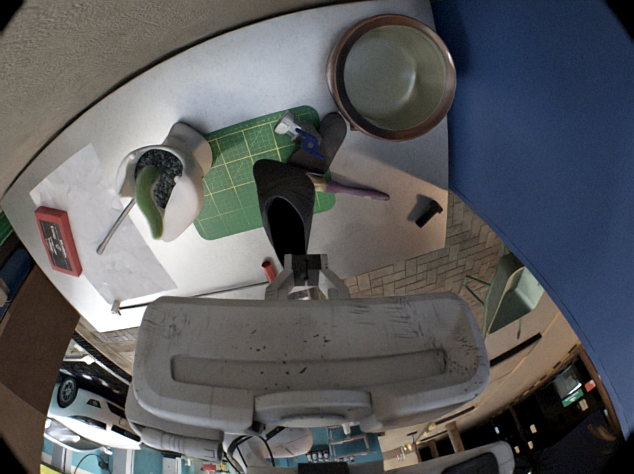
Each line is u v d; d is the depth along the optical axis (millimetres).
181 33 257
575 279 246
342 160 492
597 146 164
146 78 341
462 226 1855
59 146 357
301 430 581
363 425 120
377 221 588
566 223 254
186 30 254
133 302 643
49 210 419
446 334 129
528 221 344
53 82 138
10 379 766
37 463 525
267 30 335
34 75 93
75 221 465
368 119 408
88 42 120
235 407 98
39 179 379
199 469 8592
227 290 638
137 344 115
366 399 101
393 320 138
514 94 279
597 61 109
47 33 62
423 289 2227
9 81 65
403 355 124
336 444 4102
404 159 505
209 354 118
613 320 164
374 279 2046
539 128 257
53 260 480
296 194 230
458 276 2210
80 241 499
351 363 121
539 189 298
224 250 578
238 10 255
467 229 1879
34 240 463
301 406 91
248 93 396
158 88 357
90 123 356
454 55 377
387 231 608
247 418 95
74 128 349
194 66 350
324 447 4162
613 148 139
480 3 236
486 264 2189
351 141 472
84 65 161
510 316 1886
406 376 115
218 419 93
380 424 103
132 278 591
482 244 2012
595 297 204
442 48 291
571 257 252
